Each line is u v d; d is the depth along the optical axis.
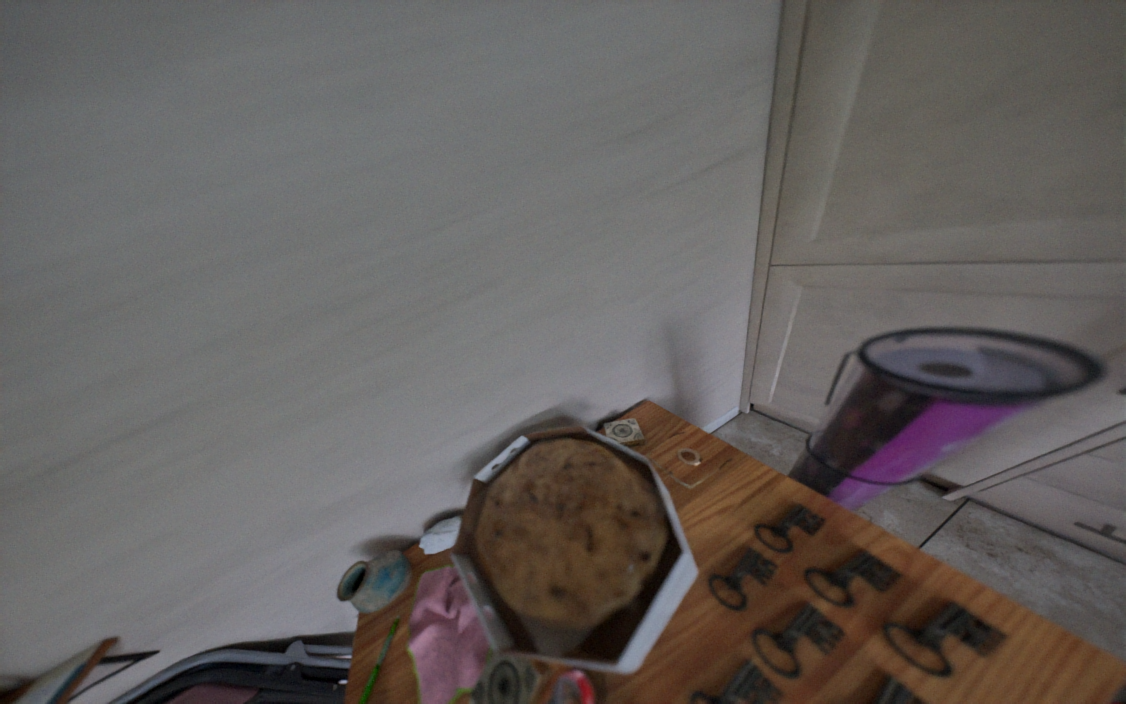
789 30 0.423
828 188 0.523
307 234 0.313
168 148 0.243
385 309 0.392
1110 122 0.308
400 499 0.616
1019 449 0.595
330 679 0.738
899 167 0.442
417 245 0.368
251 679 0.599
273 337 0.351
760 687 0.341
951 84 0.360
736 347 0.969
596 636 0.312
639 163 0.446
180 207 0.263
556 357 0.597
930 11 0.337
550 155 0.381
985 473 0.686
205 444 0.381
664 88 0.401
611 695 0.378
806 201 0.559
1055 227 0.376
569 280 0.506
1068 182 0.350
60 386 0.290
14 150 0.213
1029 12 0.299
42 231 0.237
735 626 0.391
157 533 0.417
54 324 0.267
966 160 0.392
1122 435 0.469
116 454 0.343
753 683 0.341
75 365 0.287
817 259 0.620
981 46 0.330
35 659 0.436
